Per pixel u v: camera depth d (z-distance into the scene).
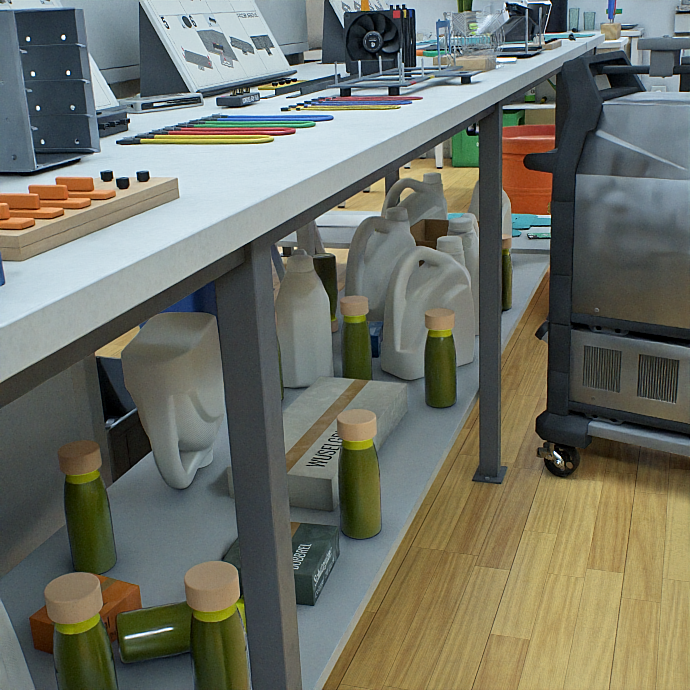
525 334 3.056
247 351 0.876
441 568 1.818
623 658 1.547
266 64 1.930
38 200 0.640
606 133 1.900
